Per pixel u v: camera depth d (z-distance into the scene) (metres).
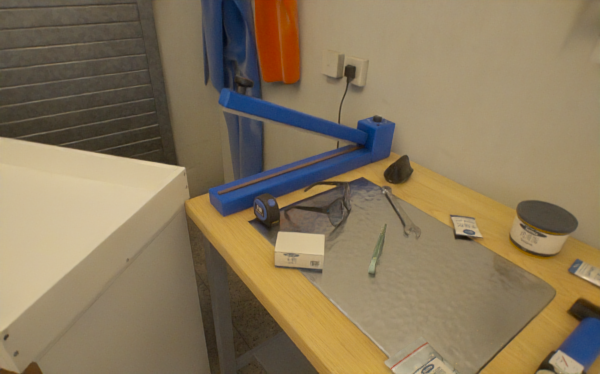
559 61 0.827
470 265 0.790
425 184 1.078
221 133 2.451
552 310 0.693
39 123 1.767
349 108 1.408
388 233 0.877
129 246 0.787
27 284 0.716
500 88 0.945
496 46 0.923
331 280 0.743
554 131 0.876
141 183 1.007
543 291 0.732
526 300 0.711
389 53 1.187
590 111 0.808
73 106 1.820
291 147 1.816
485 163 1.037
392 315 0.673
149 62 1.926
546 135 0.892
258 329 1.684
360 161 1.142
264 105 0.864
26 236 0.838
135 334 0.878
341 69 1.367
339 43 1.350
